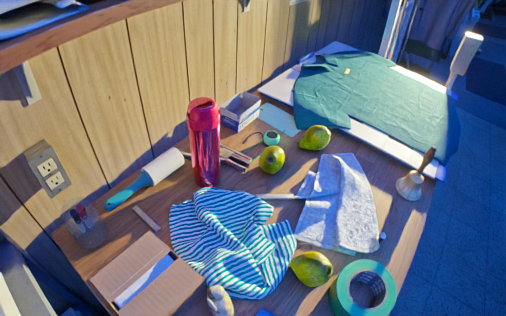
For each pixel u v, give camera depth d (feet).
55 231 1.934
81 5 0.768
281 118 2.936
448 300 4.031
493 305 3.929
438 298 4.076
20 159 1.537
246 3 2.496
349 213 2.043
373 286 1.621
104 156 2.118
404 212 2.077
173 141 2.704
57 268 2.185
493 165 6.522
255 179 2.348
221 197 2.122
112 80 1.855
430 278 4.369
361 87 3.250
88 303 2.769
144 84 2.100
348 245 1.839
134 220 2.046
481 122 8.090
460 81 10.368
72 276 2.386
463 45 3.251
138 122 2.240
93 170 2.089
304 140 2.526
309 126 2.783
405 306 4.049
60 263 2.193
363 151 2.597
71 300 2.428
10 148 1.449
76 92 1.673
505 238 4.860
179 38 2.135
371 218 2.038
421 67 10.534
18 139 1.473
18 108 1.392
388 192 2.233
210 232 1.882
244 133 2.763
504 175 6.233
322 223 2.018
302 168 2.437
